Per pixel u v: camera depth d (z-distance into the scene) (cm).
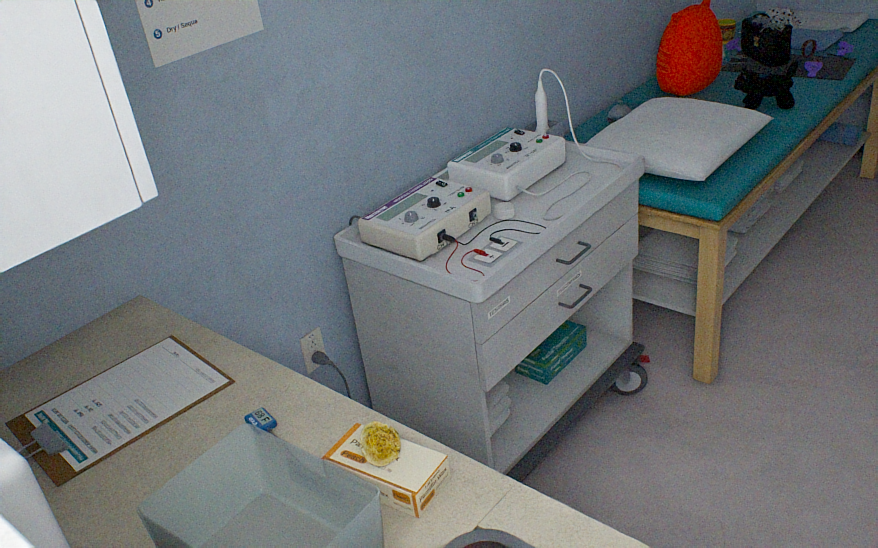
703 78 296.2
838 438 239.8
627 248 235.2
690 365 275.5
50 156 71.0
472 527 111.3
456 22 232.5
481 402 198.7
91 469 129.8
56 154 71.4
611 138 251.2
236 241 192.0
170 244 178.5
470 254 194.7
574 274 214.6
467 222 202.1
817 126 278.4
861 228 338.0
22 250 71.2
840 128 354.1
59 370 154.5
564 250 207.4
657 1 320.2
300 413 135.9
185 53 169.7
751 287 310.5
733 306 301.4
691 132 242.7
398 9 213.8
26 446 135.2
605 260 226.4
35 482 66.2
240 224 191.7
